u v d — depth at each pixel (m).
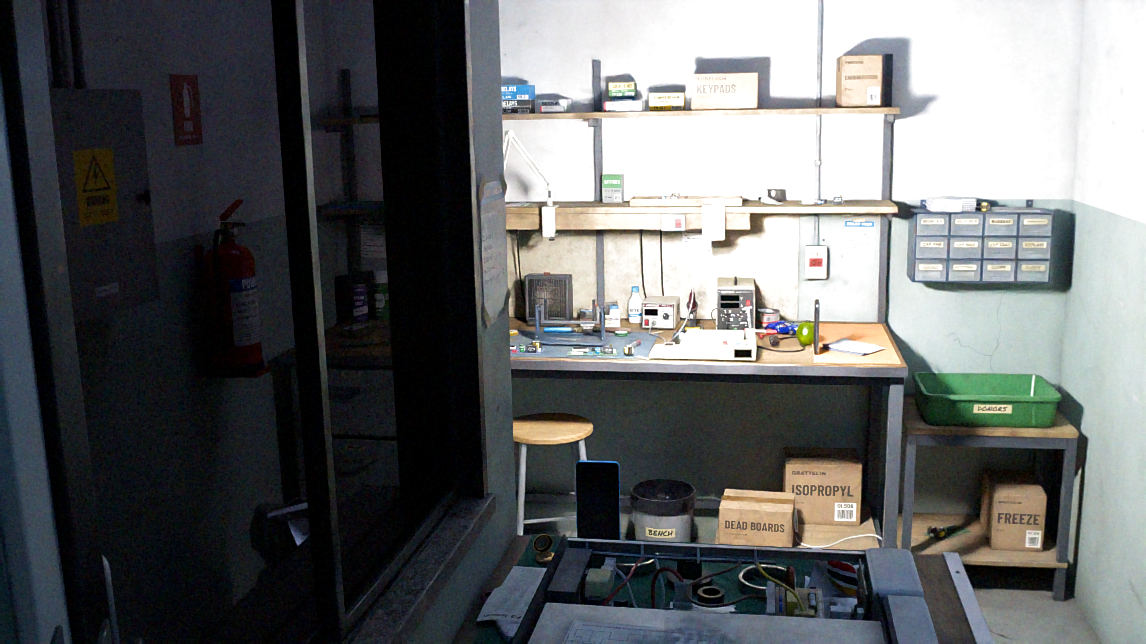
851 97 3.497
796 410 3.959
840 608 0.936
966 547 3.626
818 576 1.550
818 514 3.724
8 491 0.588
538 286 3.880
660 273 3.934
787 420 3.972
